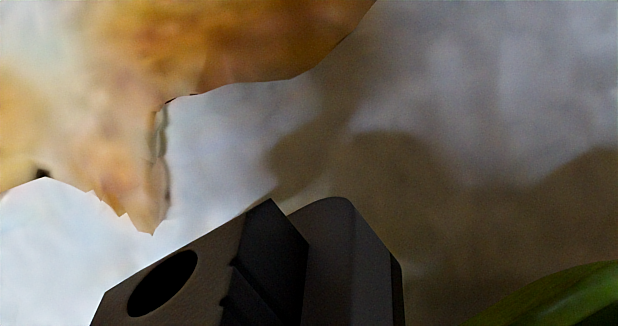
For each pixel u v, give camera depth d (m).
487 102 0.082
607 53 0.081
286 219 0.062
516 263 0.084
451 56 0.081
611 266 0.059
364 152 0.083
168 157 0.085
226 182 0.086
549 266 0.085
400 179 0.084
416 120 0.083
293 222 0.068
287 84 0.083
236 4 0.080
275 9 0.079
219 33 0.080
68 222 0.089
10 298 0.095
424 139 0.083
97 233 0.089
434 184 0.084
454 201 0.084
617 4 0.080
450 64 0.082
